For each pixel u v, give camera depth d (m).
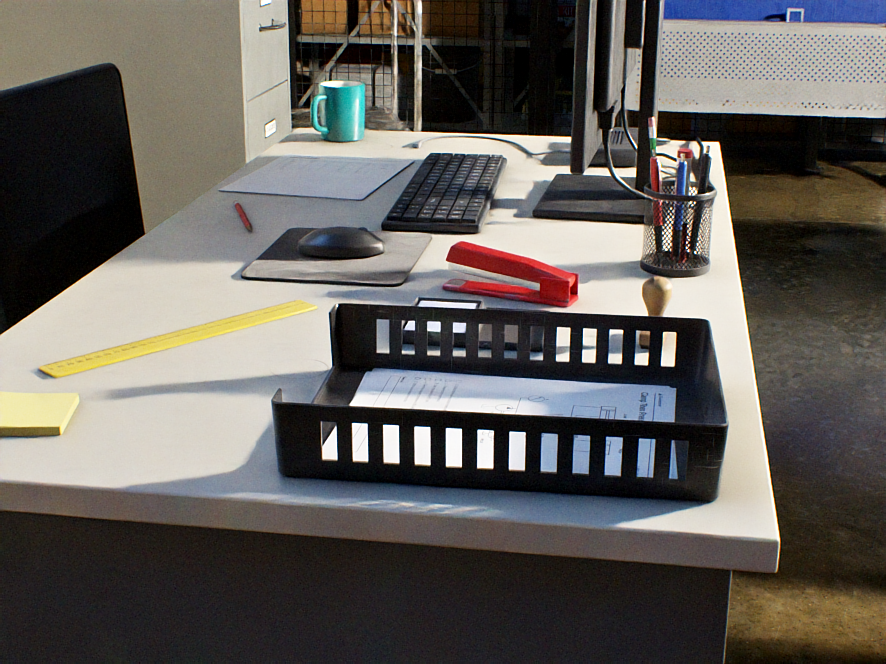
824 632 2.251
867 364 3.459
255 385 1.259
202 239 1.747
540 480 1.040
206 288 1.546
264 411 1.199
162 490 1.048
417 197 1.890
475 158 2.145
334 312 1.270
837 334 3.680
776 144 5.659
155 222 3.345
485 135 2.422
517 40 5.709
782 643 2.219
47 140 1.958
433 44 5.790
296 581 1.078
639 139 1.883
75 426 1.166
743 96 4.743
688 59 4.734
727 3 4.877
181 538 1.083
